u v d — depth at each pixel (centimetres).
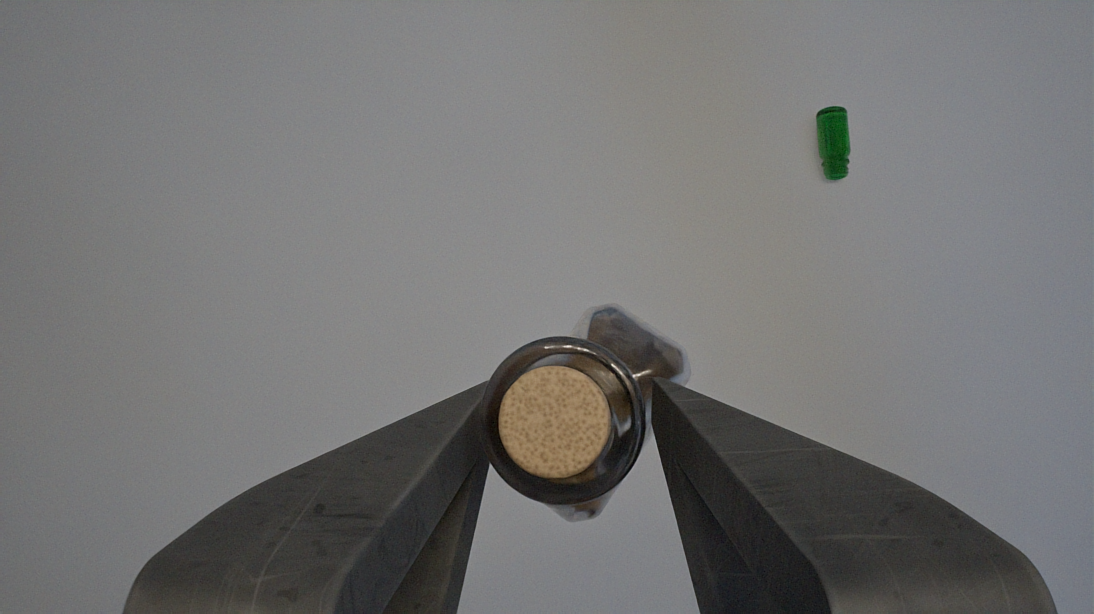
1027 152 58.7
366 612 7.8
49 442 51.3
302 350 53.3
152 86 56.6
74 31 57.1
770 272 55.9
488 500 51.8
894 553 7.2
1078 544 53.0
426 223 55.4
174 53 57.1
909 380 54.8
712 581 11.0
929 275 56.4
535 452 10.9
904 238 56.9
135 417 51.9
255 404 52.4
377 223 55.3
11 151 55.1
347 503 8.7
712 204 56.7
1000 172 58.3
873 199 57.4
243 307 53.7
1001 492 53.5
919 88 59.3
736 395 54.0
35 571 49.7
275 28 57.9
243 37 57.6
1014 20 60.9
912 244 56.8
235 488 51.3
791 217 56.8
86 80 56.4
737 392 54.0
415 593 11.1
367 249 54.9
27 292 53.2
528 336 54.2
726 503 9.8
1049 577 52.5
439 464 10.5
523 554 51.3
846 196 57.3
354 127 56.6
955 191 57.8
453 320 54.1
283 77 57.2
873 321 55.5
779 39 59.6
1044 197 58.0
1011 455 54.0
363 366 53.2
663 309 55.0
